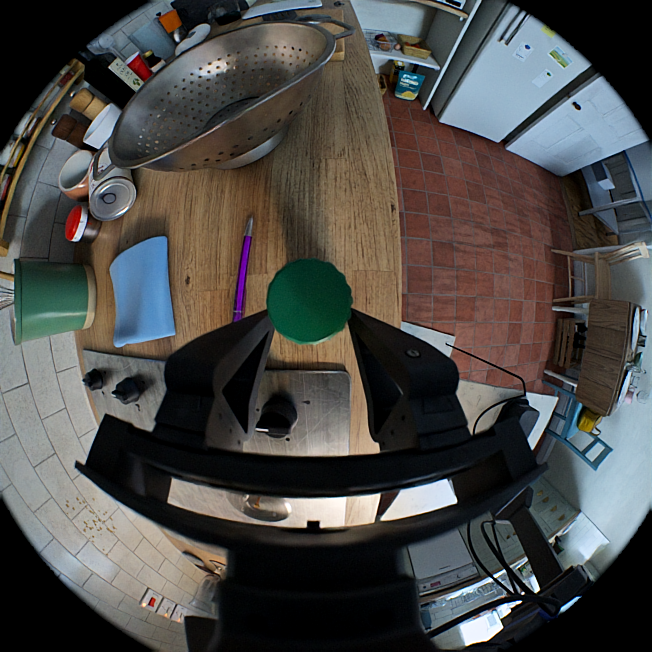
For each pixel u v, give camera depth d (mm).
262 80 136
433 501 384
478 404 345
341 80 164
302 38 76
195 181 189
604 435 508
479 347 1121
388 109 928
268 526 52
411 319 1110
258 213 195
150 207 194
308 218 195
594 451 555
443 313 1102
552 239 991
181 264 203
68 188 122
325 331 102
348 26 56
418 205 1027
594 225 901
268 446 222
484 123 733
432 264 1070
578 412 705
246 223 196
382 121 175
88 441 213
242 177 189
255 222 196
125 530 189
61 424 153
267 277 203
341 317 101
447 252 1056
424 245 1057
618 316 415
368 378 100
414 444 53
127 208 190
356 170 186
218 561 307
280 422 185
